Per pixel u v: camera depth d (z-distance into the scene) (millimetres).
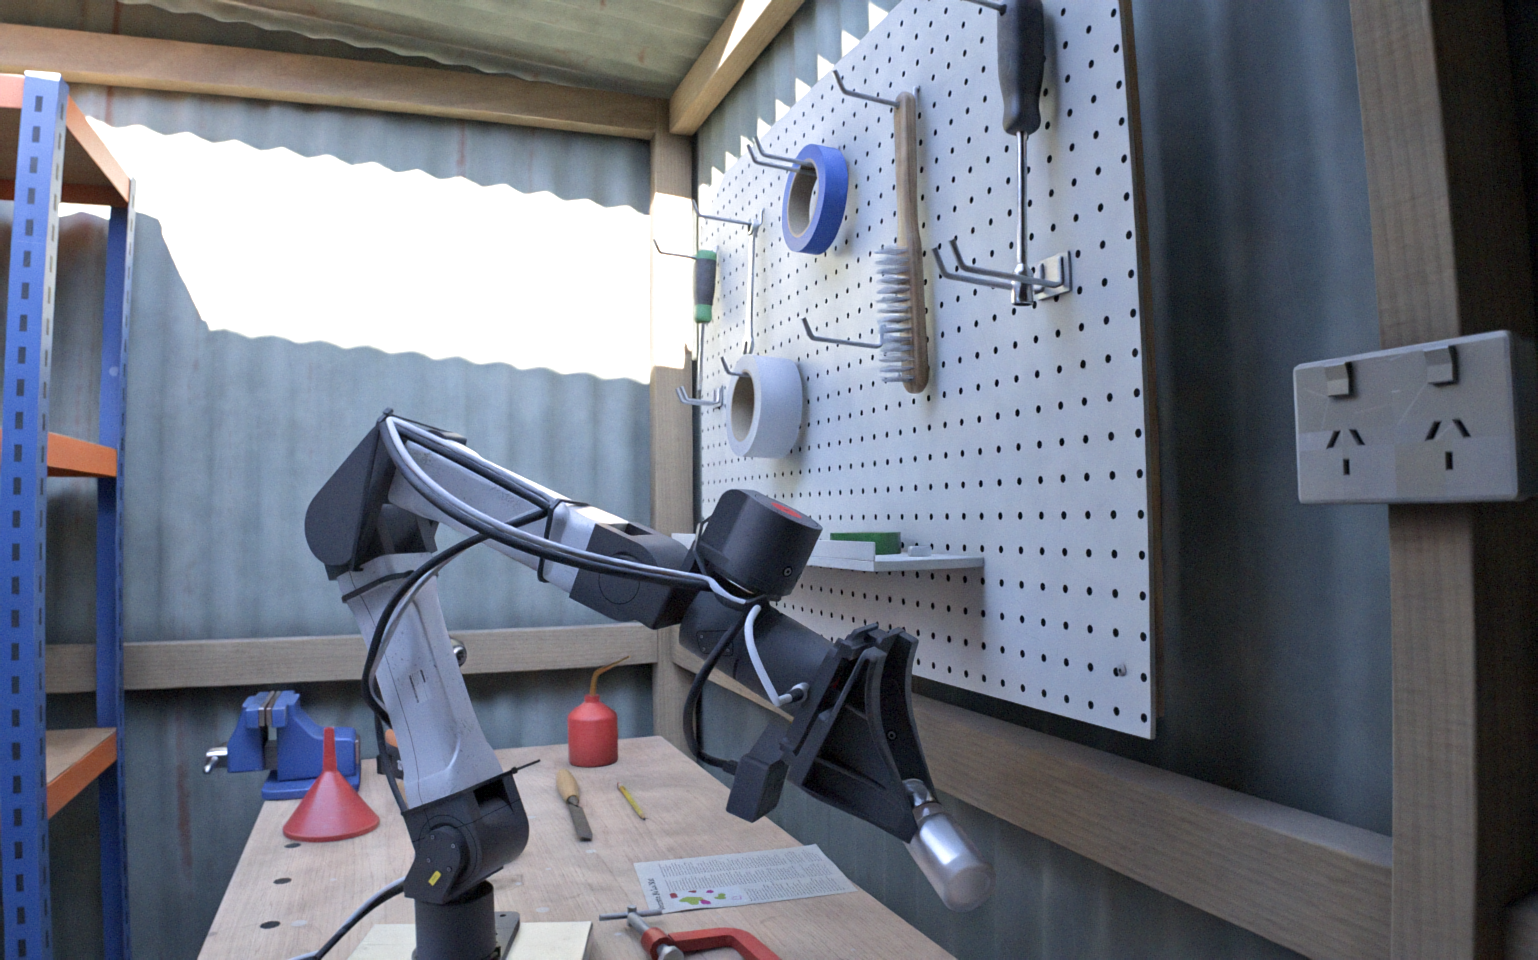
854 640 624
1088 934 790
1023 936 869
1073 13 651
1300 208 608
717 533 669
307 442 1578
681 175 1803
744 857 1061
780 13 1354
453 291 1679
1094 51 632
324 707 1559
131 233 1410
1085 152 643
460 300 1681
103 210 1473
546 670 1704
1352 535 561
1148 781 664
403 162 1663
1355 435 457
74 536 1428
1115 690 613
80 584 1430
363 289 1620
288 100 1575
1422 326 445
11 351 1032
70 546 1424
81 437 1441
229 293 1534
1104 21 621
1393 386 436
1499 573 430
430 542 793
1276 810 583
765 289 1193
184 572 1492
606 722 1471
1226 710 663
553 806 1255
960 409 788
